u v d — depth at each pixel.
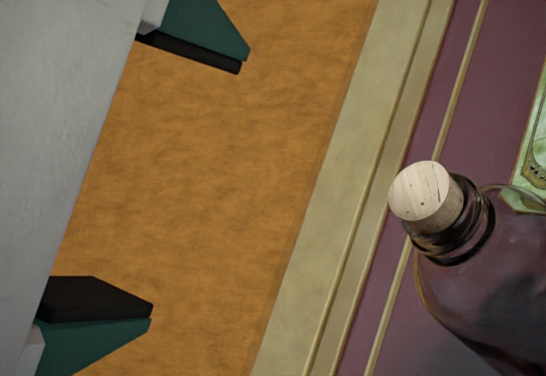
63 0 0.117
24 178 0.121
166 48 0.159
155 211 0.744
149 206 0.748
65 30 0.119
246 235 0.698
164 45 0.158
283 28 0.756
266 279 0.677
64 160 0.126
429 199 0.304
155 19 0.146
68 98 0.123
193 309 0.695
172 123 0.770
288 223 0.687
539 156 0.403
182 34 0.158
